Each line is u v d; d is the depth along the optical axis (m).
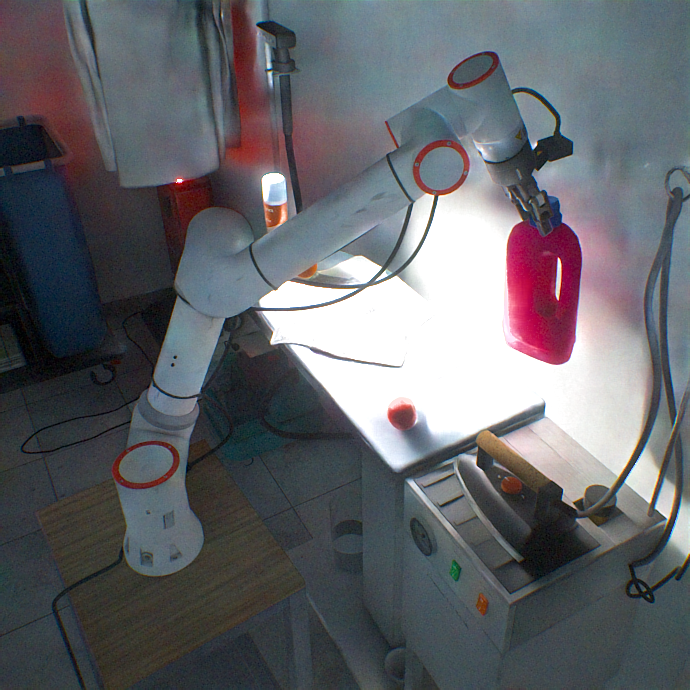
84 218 3.148
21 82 2.788
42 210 2.549
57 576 2.291
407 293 1.861
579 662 1.431
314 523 2.437
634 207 1.273
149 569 1.403
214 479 1.608
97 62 2.269
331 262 1.989
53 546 1.474
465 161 1.041
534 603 1.213
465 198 1.688
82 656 2.081
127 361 3.149
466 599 1.304
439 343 1.688
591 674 1.493
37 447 2.741
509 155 1.170
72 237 2.643
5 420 2.862
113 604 1.367
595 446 1.546
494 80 1.093
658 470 1.409
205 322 1.308
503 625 1.211
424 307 1.809
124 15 2.244
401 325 1.737
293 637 1.465
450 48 1.582
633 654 1.649
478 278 1.735
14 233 2.544
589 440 1.557
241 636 1.949
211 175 3.326
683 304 1.244
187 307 1.296
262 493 2.544
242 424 2.541
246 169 2.903
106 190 3.135
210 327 1.320
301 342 1.690
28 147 2.825
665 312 1.182
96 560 1.445
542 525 1.206
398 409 1.424
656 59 1.156
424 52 1.666
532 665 1.330
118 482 1.315
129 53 2.307
